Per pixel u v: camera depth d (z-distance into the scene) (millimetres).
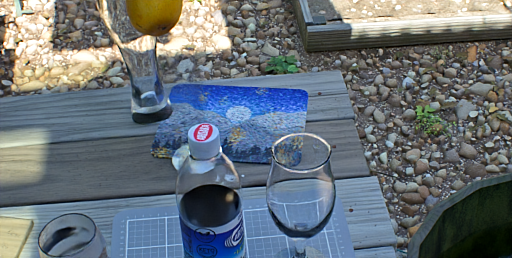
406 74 2603
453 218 1572
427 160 2264
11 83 2604
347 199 1034
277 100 1205
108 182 1070
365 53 2683
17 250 956
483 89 2507
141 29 899
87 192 1055
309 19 2662
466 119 2414
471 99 2487
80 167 1096
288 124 1158
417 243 1463
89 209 1028
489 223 1651
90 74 2657
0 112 1203
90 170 1090
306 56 2694
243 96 1215
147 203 1036
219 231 833
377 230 988
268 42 2780
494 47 2724
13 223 993
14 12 3010
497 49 2712
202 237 837
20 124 1177
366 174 1074
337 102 1203
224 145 1123
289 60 2638
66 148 1130
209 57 2699
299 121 1163
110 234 991
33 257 961
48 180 1075
